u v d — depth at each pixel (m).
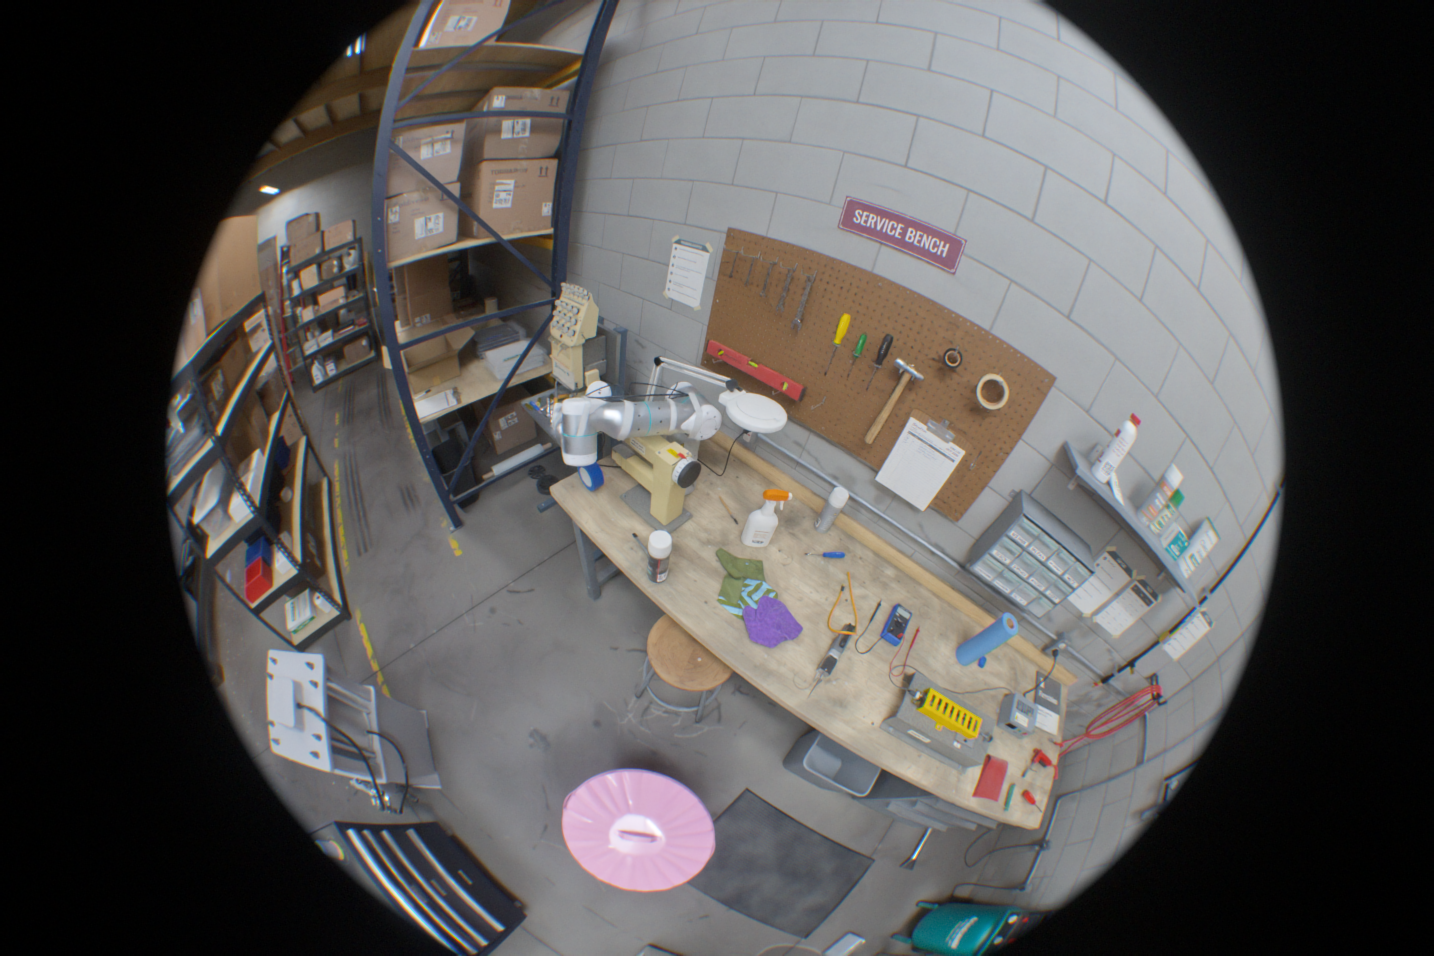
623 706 1.430
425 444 1.477
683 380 1.659
